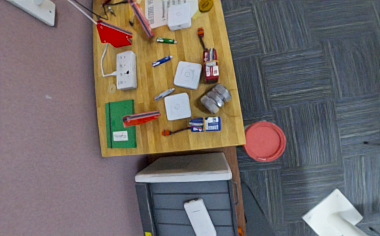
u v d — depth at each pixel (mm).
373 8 821
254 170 1019
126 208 392
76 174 262
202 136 266
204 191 334
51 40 243
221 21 263
